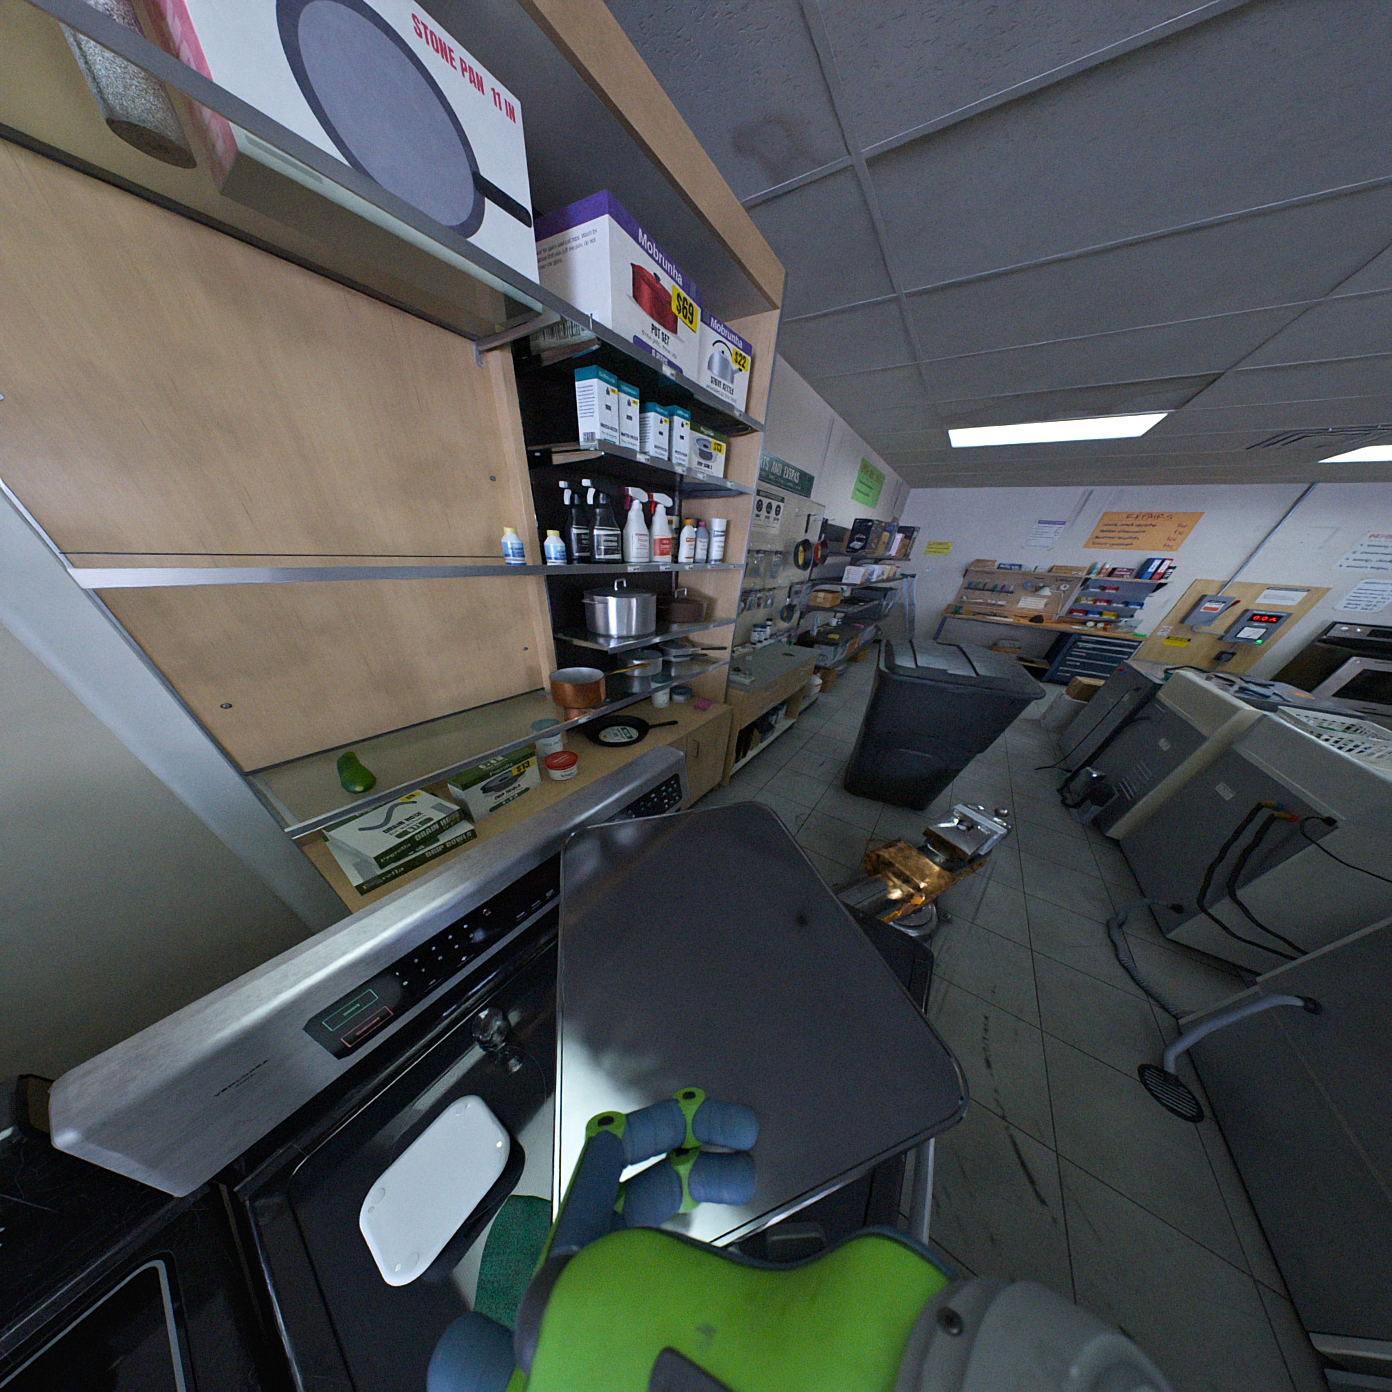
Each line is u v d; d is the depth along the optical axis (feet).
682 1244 0.310
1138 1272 2.636
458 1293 1.151
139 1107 0.999
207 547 2.149
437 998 1.609
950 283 4.235
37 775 2.186
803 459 8.021
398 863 2.858
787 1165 0.840
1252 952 4.569
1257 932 4.458
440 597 3.202
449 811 3.189
